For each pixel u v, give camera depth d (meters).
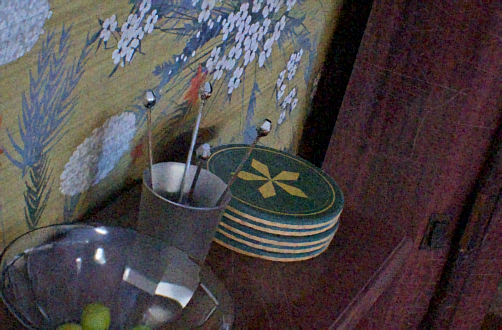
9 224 0.695
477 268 1.144
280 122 1.108
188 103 0.880
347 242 0.836
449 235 1.141
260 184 0.808
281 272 0.781
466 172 1.111
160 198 0.692
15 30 0.614
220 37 0.885
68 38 0.671
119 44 0.734
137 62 0.769
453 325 1.170
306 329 0.732
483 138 1.099
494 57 1.059
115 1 0.706
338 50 1.190
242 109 0.996
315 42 1.108
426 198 1.112
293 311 0.745
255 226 0.780
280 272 0.781
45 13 0.636
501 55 1.061
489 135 1.099
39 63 0.652
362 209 1.140
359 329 1.179
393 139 1.108
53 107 0.688
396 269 0.851
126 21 0.730
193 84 0.874
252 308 0.737
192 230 0.700
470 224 1.116
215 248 0.786
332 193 0.823
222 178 0.802
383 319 1.166
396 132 1.105
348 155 1.129
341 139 1.127
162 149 0.869
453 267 1.146
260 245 0.785
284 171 0.833
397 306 1.162
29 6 0.617
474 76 1.062
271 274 0.776
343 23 1.168
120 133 0.790
